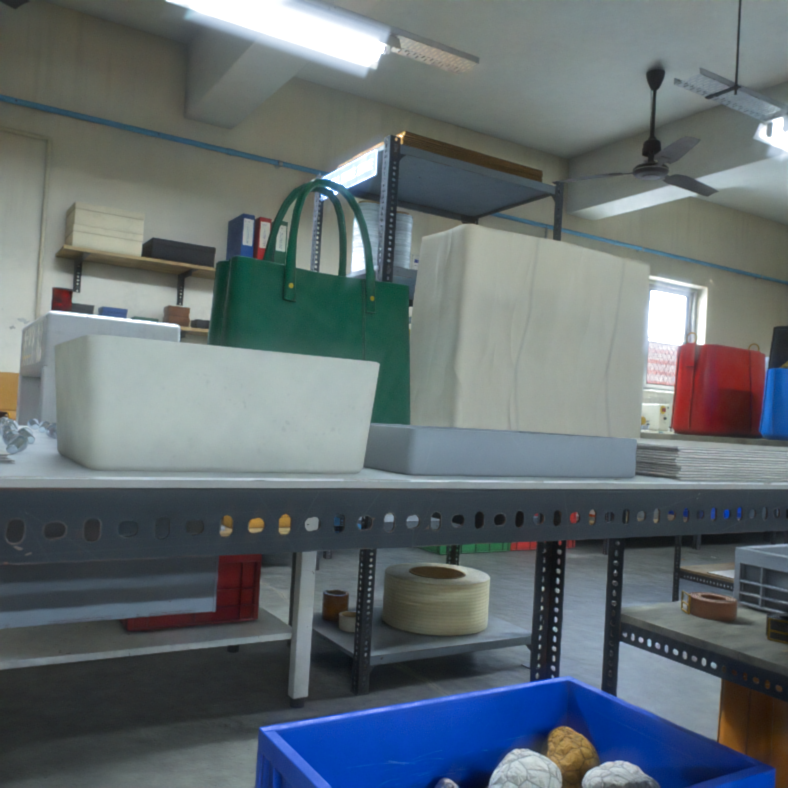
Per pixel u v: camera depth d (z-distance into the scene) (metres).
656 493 0.653
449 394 1.154
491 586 4.189
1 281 4.122
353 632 2.728
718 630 1.375
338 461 0.534
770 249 7.621
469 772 1.267
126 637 2.191
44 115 4.223
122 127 4.375
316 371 0.520
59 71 4.260
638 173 4.577
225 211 4.755
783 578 1.507
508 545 5.347
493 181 2.842
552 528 0.592
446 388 1.163
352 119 5.204
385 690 2.508
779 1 3.806
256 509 0.468
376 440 0.601
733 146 4.933
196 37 4.471
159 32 4.500
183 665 2.634
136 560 0.705
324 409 0.525
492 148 5.821
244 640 2.260
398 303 1.144
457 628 2.748
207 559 0.739
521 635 2.817
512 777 1.129
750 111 3.256
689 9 3.925
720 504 0.697
